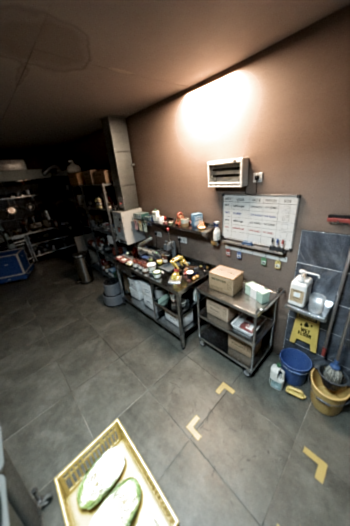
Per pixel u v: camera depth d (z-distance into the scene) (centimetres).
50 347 290.2
